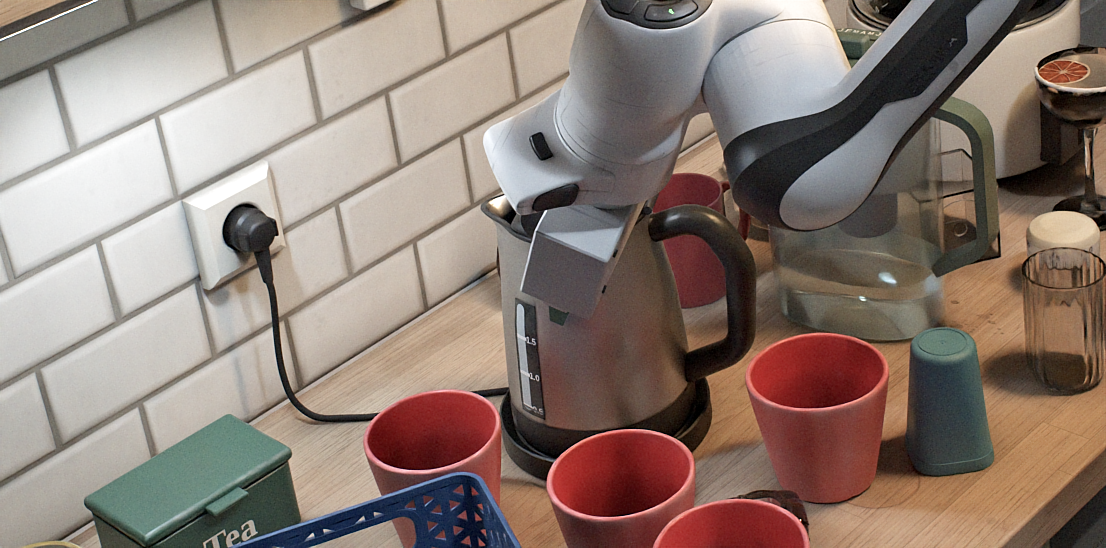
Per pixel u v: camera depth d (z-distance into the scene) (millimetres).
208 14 1606
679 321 1603
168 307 1641
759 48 1255
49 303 1557
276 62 1668
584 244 1342
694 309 1811
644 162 1300
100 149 1560
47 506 1599
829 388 1582
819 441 1496
